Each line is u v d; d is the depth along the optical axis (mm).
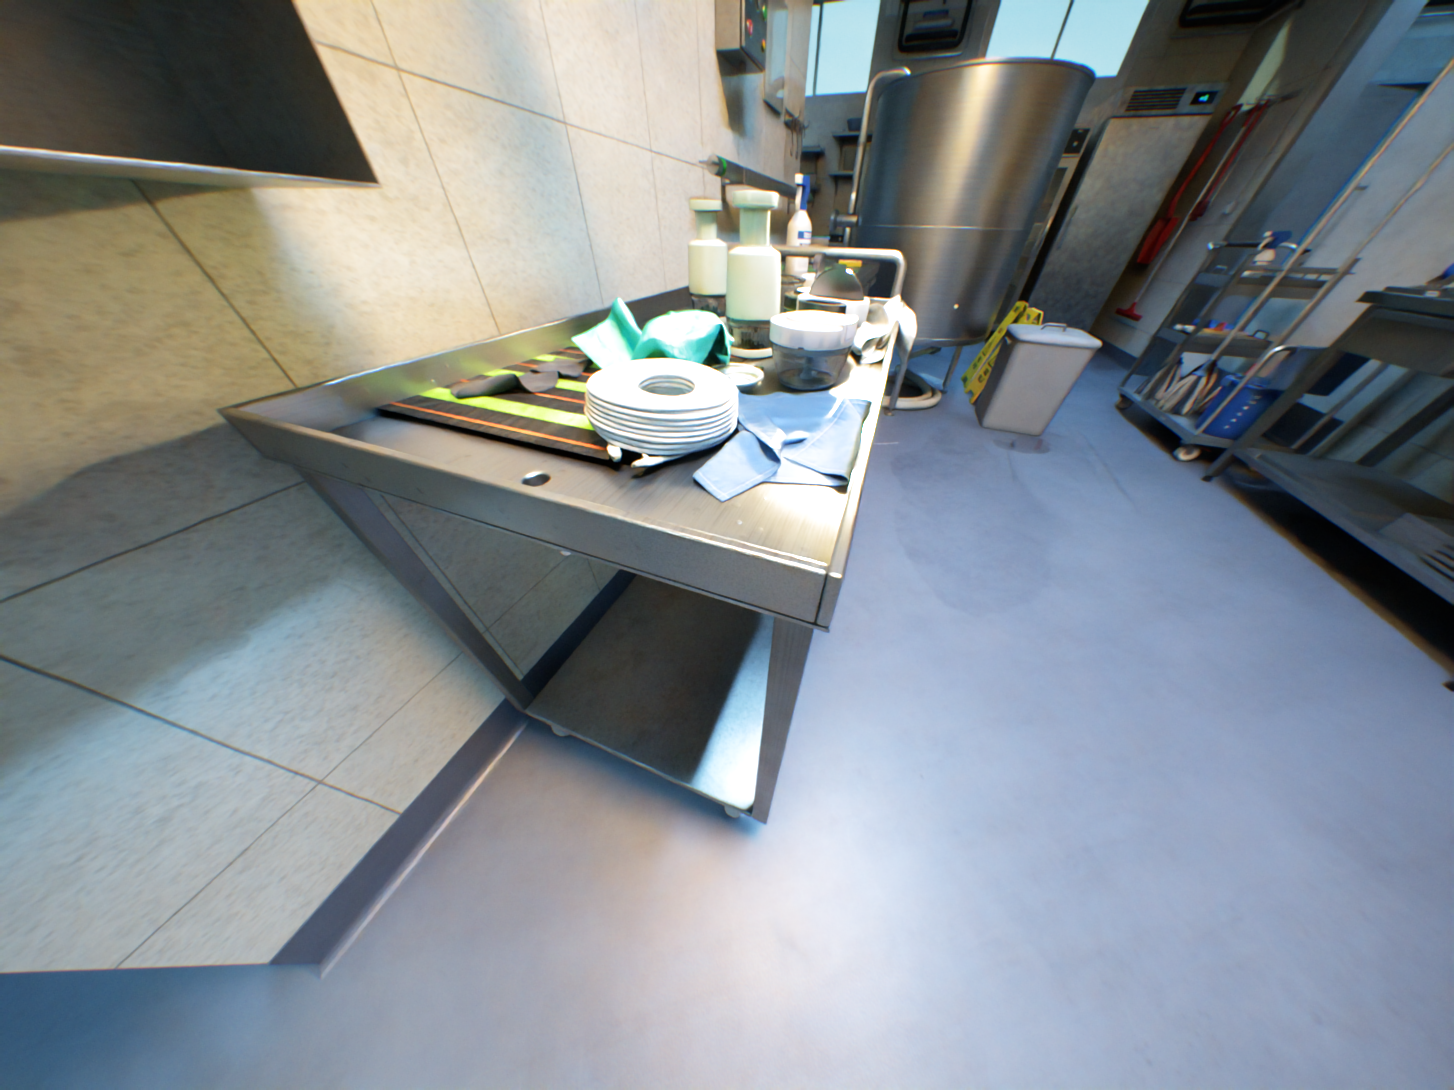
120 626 354
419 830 709
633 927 646
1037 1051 558
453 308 554
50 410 300
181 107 320
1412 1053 565
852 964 619
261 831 489
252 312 382
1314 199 2788
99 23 282
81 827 360
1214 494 1828
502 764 835
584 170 706
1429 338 1246
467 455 387
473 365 549
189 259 342
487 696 788
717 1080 531
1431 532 1173
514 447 402
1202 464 2077
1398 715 978
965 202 1774
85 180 292
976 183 1727
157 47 305
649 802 787
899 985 603
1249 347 2126
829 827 762
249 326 383
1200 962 631
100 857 374
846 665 1049
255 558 425
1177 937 653
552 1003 580
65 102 278
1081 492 1810
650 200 895
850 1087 530
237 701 439
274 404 376
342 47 396
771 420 435
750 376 565
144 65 302
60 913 360
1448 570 1113
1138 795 820
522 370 584
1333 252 2040
